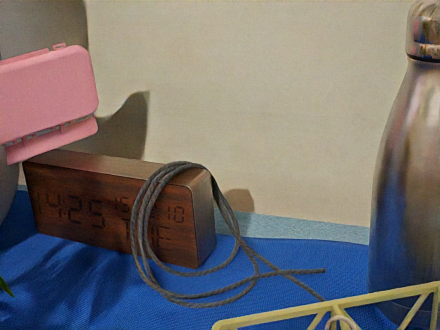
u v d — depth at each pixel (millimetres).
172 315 394
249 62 512
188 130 567
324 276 422
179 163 433
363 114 493
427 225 317
